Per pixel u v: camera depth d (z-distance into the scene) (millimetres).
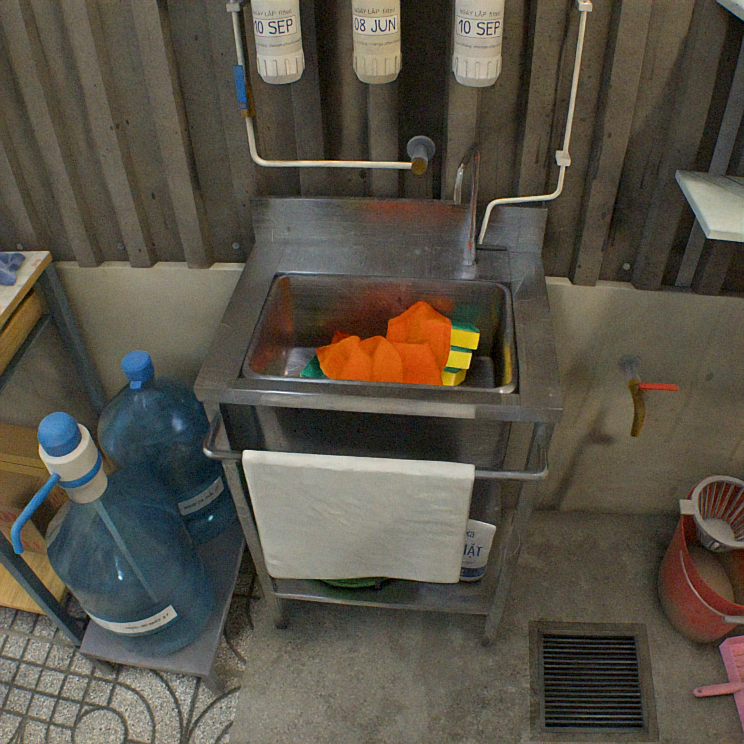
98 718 1327
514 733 1305
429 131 1046
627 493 1634
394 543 1015
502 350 1050
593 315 1249
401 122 1031
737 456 1494
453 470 892
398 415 952
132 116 1068
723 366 1300
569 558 1613
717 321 1220
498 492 1540
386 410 910
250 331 1001
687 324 1235
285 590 1368
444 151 1058
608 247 1162
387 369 990
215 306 1334
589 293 1214
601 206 1082
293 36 836
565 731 1301
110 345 1446
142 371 1228
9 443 1397
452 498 922
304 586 1375
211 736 1310
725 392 1351
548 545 1644
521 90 977
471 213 1046
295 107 1016
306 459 911
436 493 918
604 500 1664
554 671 1403
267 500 967
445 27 920
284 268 1119
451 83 962
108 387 1551
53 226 1250
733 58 884
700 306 1201
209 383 922
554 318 1265
